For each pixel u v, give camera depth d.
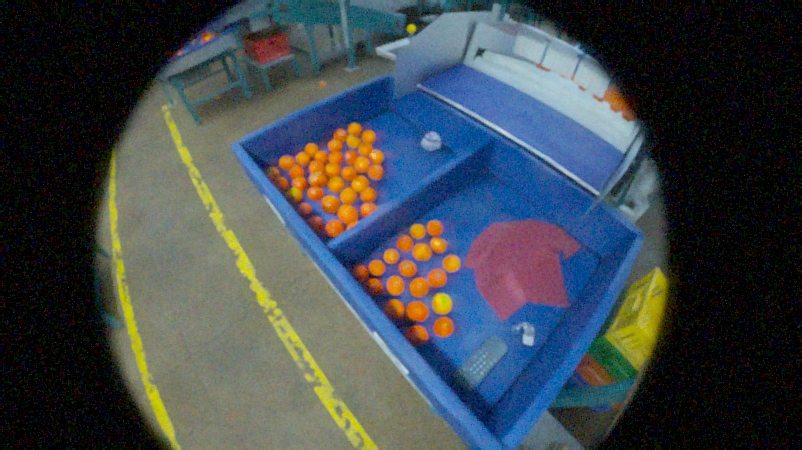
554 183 0.792
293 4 1.985
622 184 0.874
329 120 1.053
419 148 1.076
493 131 0.869
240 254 1.559
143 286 1.452
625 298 0.858
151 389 1.145
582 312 0.606
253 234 1.634
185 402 1.128
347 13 2.252
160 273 1.503
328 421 1.107
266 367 1.227
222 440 1.051
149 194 1.867
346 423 1.103
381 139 1.111
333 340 1.293
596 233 0.762
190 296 1.419
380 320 0.541
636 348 0.706
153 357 1.234
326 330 1.319
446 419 0.546
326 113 1.019
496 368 0.641
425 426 1.092
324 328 1.325
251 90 2.634
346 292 0.591
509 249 0.817
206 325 1.333
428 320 0.709
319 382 1.194
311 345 1.282
